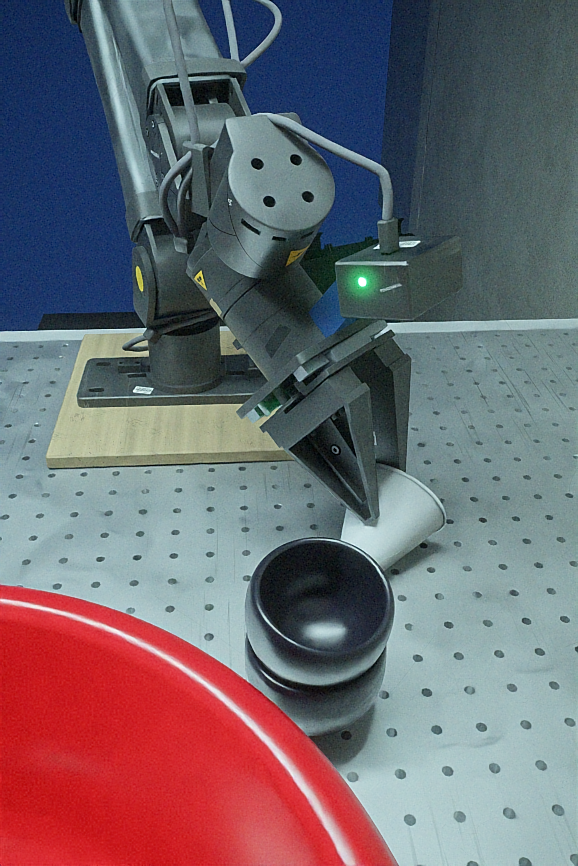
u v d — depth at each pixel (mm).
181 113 499
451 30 2127
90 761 340
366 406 472
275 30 571
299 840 253
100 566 538
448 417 702
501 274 1806
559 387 749
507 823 389
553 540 566
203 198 468
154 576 530
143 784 328
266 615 373
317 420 473
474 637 489
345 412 487
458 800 399
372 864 233
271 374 494
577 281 1416
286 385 497
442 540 564
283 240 423
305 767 259
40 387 737
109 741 329
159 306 624
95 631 309
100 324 2894
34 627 317
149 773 323
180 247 505
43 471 628
